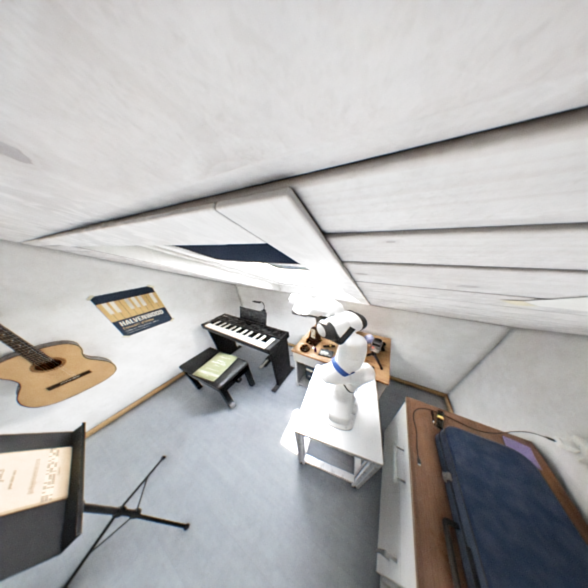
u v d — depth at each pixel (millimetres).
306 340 1377
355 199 68
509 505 476
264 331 1507
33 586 701
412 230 91
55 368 948
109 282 1147
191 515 875
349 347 564
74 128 56
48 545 431
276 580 702
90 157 69
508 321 601
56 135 60
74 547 790
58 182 97
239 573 719
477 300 261
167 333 1562
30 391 892
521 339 917
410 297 372
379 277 213
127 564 745
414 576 455
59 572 730
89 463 1093
